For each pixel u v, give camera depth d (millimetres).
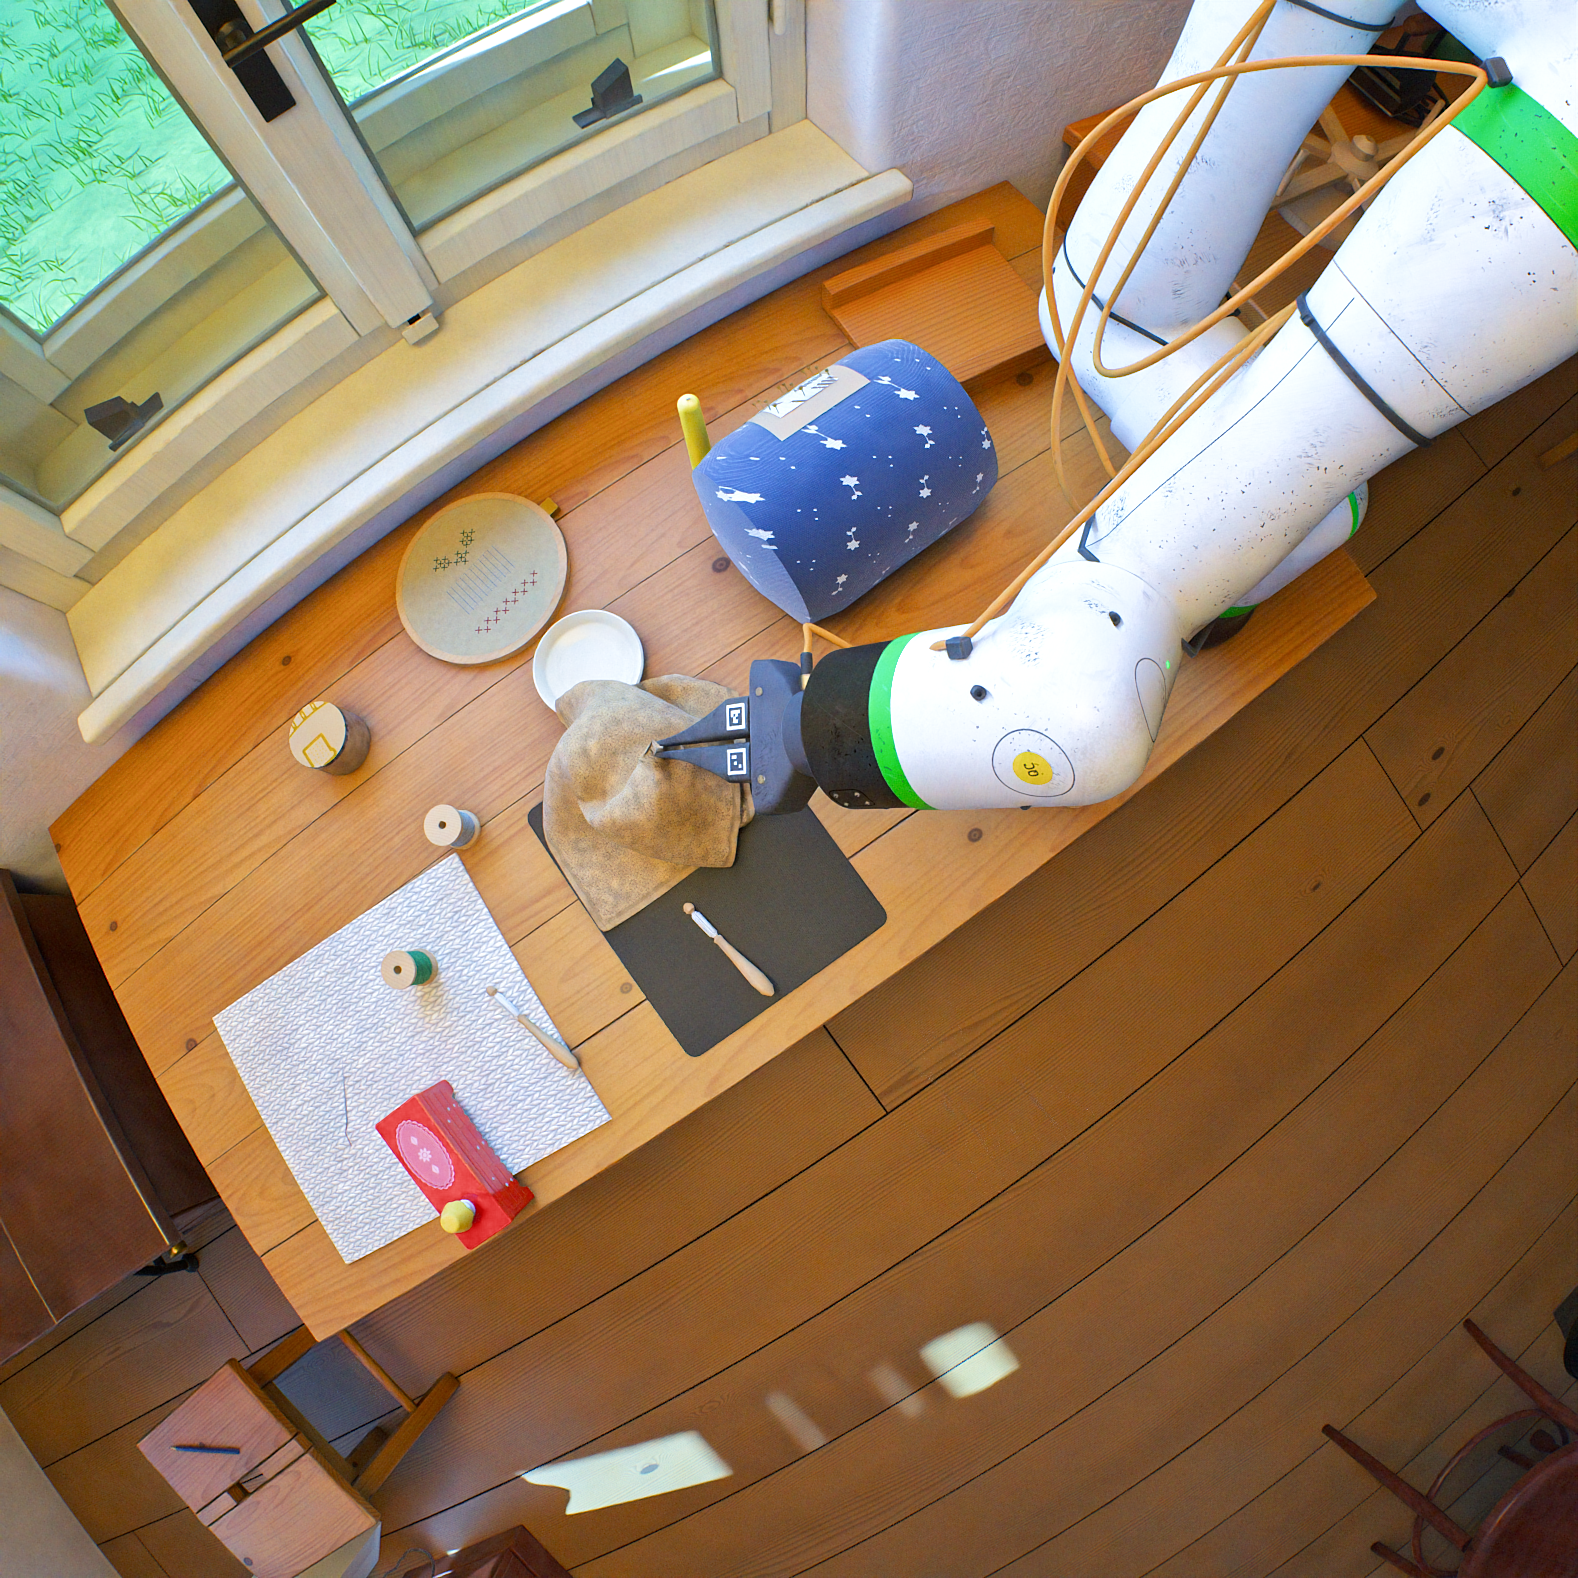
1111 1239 1390
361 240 552
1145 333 542
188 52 339
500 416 697
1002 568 777
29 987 696
